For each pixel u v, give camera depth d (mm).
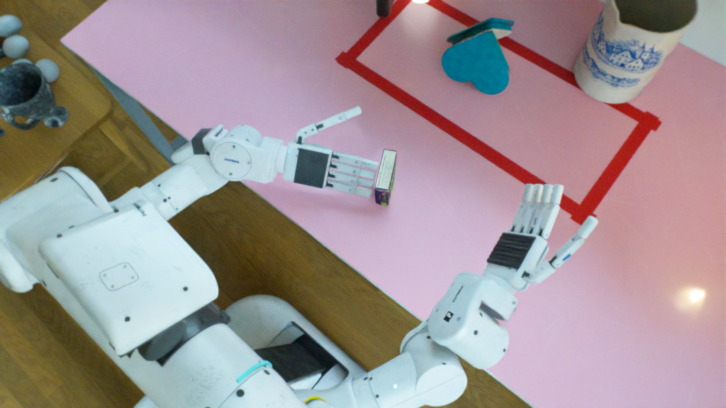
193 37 1248
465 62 1125
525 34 1212
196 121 1160
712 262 997
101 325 422
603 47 1019
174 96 1187
